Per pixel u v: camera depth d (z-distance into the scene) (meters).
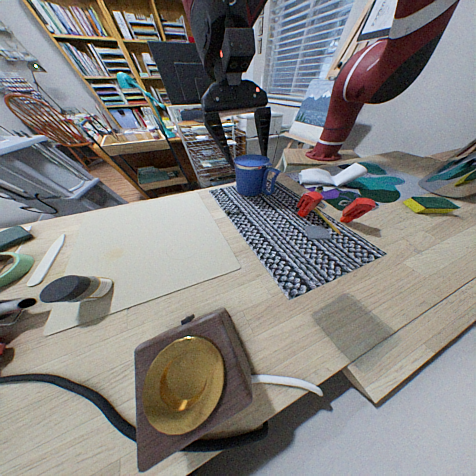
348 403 0.151
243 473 0.128
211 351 0.110
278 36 1.341
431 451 0.098
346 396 0.159
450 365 0.147
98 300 0.189
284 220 0.296
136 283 0.205
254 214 0.310
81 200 1.015
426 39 0.291
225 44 0.171
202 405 0.092
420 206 0.303
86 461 0.110
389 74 0.352
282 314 0.178
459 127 0.768
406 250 0.243
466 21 0.632
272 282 0.206
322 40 1.093
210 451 0.110
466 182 0.309
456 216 0.303
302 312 0.179
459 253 0.239
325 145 0.658
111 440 0.116
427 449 0.100
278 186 0.392
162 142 0.883
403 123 0.930
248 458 0.138
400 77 0.351
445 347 0.168
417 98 0.838
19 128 1.656
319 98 1.013
